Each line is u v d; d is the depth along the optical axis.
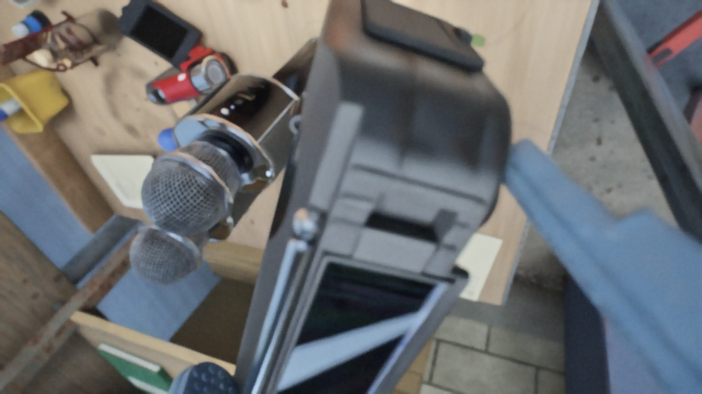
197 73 0.414
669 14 0.867
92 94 0.591
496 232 0.505
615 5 0.778
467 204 0.080
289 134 0.300
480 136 0.080
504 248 0.520
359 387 0.122
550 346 1.667
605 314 0.072
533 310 1.786
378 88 0.077
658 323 0.056
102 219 0.809
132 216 0.816
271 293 0.114
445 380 1.603
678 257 0.060
